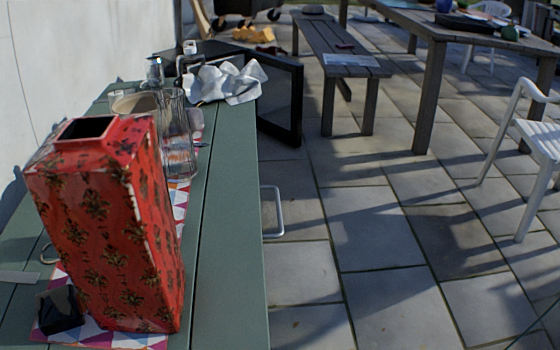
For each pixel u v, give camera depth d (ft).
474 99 9.465
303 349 3.702
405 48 13.480
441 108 8.825
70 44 4.652
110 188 1.207
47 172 1.150
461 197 5.853
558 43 13.861
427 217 5.449
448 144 7.297
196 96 4.096
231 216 2.494
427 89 6.142
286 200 5.761
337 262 4.756
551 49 5.536
